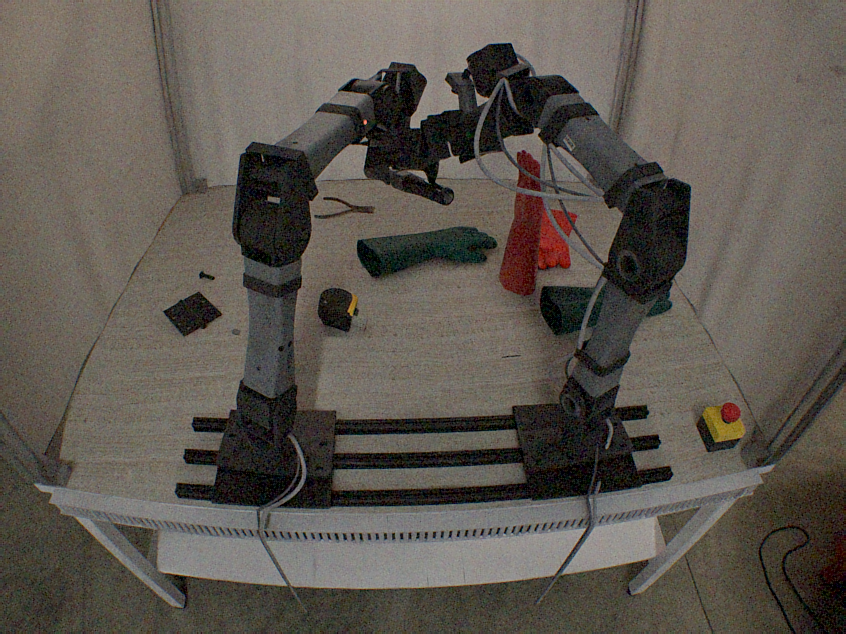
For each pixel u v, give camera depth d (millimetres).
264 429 737
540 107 608
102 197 1028
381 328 1070
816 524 1375
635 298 575
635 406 887
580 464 788
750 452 777
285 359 682
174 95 1317
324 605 1265
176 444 824
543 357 1012
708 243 1064
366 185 1564
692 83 1041
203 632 1155
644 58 1260
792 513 1416
